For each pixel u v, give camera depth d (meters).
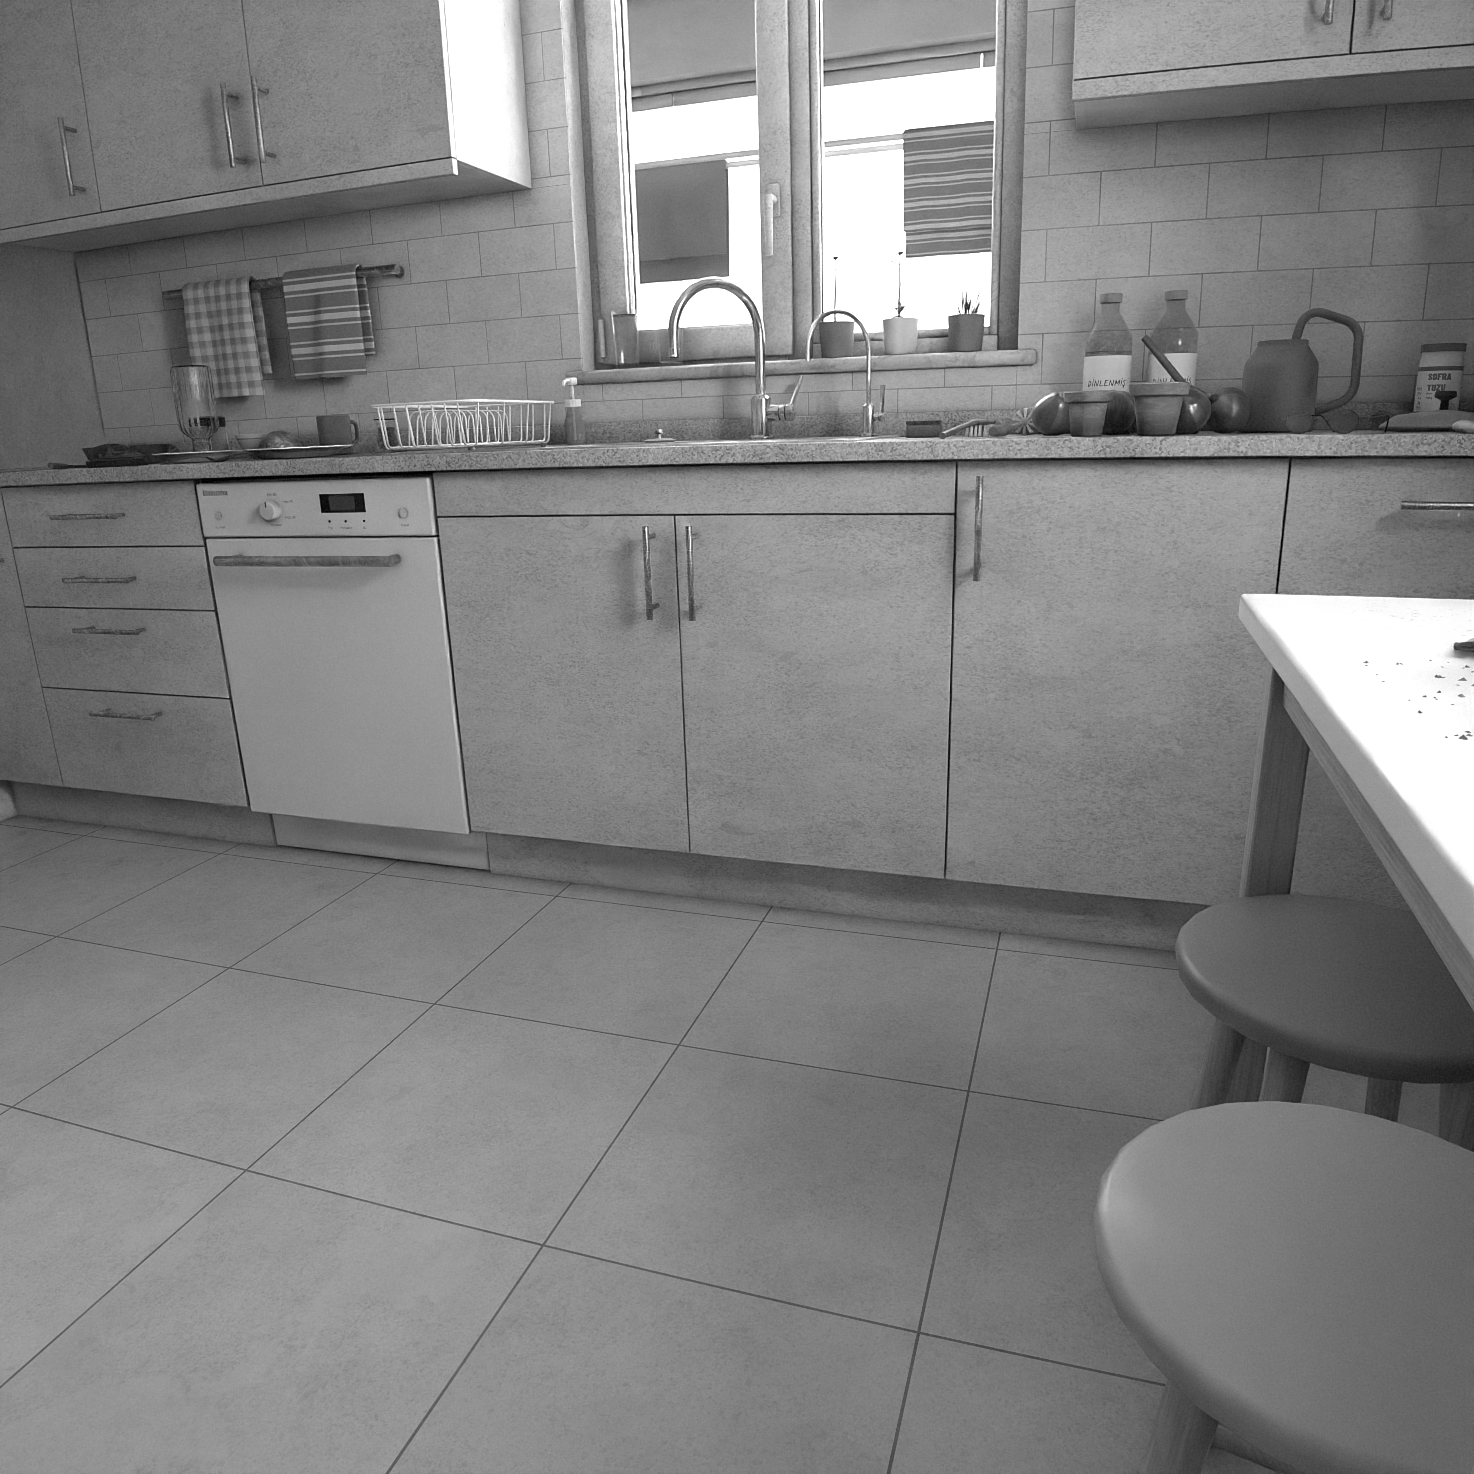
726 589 1.901
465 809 2.228
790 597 1.867
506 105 2.262
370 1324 1.136
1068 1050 1.603
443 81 2.050
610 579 1.968
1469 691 0.681
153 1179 1.371
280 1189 1.350
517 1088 1.555
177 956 1.983
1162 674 1.704
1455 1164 0.667
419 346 2.590
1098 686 1.742
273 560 2.126
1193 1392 0.533
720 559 1.889
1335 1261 0.593
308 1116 1.499
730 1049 1.639
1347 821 1.676
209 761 2.424
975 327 2.174
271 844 2.516
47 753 2.596
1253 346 2.025
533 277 2.448
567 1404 1.035
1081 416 1.699
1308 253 1.951
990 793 1.853
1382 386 1.974
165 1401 1.040
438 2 2.008
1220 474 1.593
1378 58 1.573
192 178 2.289
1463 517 1.504
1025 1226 1.251
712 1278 1.191
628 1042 1.666
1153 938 1.894
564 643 2.037
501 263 2.462
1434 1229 0.612
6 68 2.363
